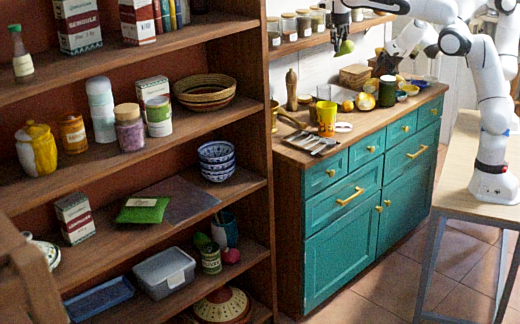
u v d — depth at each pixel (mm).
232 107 1844
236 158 2118
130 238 1718
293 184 2035
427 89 2527
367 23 2405
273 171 2095
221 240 2151
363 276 2678
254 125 1957
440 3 1772
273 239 2169
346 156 2133
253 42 1793
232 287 2348
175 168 2087
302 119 2265
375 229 2528
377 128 2206
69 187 1429
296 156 1976
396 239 2741
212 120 1755
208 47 1984
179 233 2217
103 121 1608
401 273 2676
